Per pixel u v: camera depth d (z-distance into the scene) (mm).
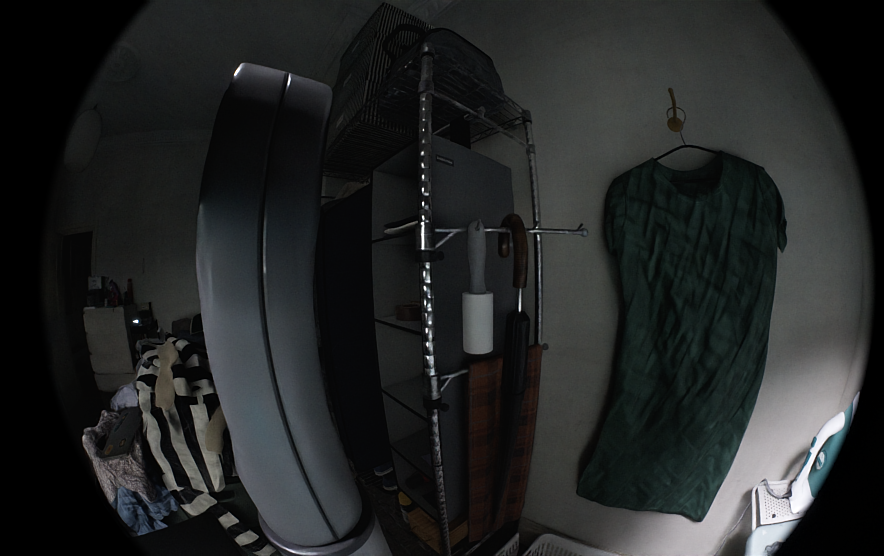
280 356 51
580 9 501
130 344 980
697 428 344
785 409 191
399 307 600
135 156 987
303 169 56
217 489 335
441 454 451
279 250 52
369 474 998
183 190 1626
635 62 447
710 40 233
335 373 560
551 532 685
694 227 389
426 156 420
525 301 813
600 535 537
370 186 610
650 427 457
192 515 236
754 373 267
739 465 260
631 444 472
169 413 337
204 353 582
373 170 612
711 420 322
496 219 610
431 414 440
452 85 580
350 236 588
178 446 310
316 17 892
